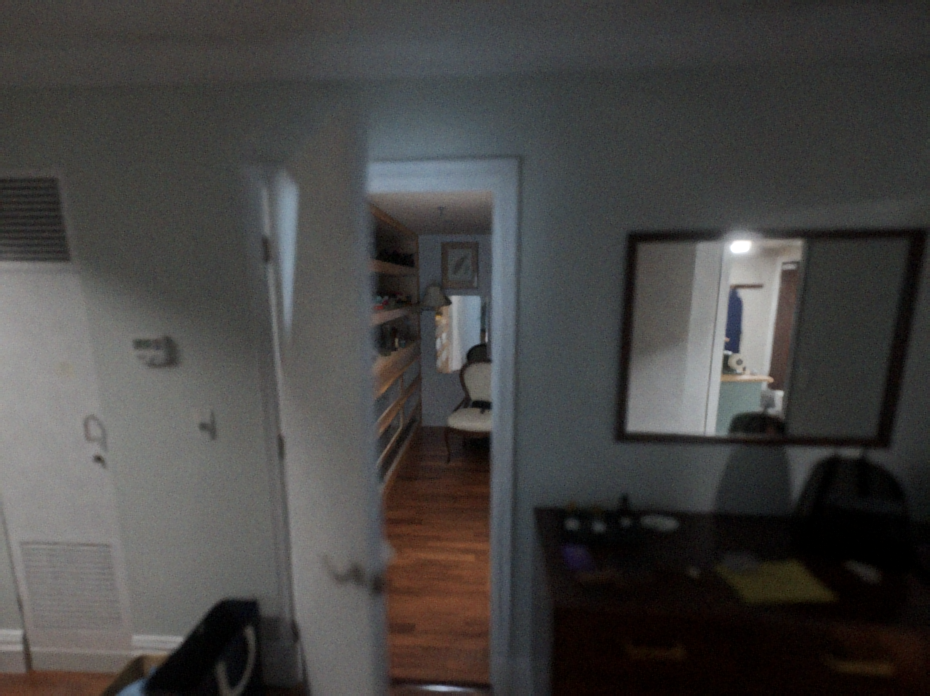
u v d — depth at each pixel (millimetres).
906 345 1337
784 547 1284
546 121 1322
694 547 1281
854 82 1251
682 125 1299
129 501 1650
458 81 1320
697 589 1106
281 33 1248
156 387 1563
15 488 1677
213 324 1507
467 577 2348
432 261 4575
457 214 3236
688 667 1063
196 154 1412
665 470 1485
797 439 1408
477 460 3910
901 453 1421
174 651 1425
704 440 1430
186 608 1716
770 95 1270
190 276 1483
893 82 1244
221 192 1427
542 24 1202
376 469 894
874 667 991
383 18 1177
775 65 1256
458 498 3214
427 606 2139
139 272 1493
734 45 1238
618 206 1350
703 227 1343
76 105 1412
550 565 1197
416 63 1306
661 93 1288
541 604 1276
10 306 1550
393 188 1425
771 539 1324
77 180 1453
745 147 1298
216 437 1580
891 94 1250
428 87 1329
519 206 1370
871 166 1284
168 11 1155
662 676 1072
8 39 1297
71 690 1719
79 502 1669
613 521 1413
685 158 1314
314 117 1367
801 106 1270
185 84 1377
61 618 1767
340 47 1285
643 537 1330
